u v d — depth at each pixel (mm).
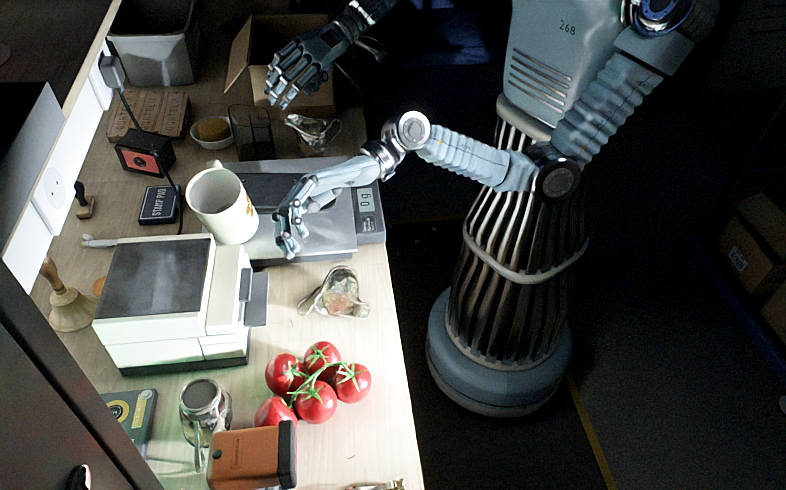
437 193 2654
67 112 732
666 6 893
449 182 2710
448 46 3588
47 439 265
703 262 2173
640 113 3121
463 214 2555
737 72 3113
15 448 241
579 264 2352
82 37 845
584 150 1008
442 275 2295
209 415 813
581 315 2171
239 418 898
